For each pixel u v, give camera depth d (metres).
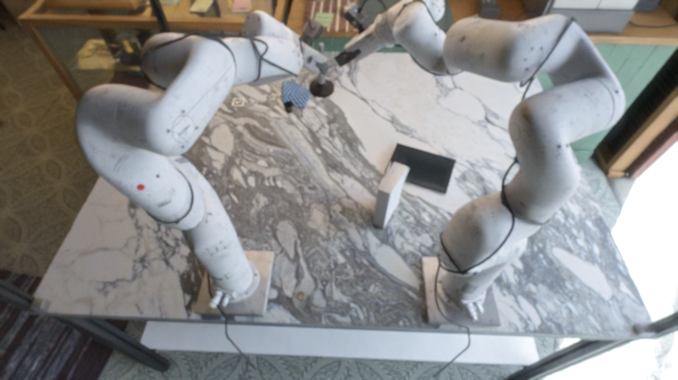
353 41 0.878
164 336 1.481
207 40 0.522
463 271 0.670
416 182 1.173
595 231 1.079
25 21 1.638
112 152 0.525
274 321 0.922
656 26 1.618
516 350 1.446
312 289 0.973
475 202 0.618
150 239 1.066
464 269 0.677
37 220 2.100
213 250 0.726
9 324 1.737
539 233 1.075
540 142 0.477
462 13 1.700
